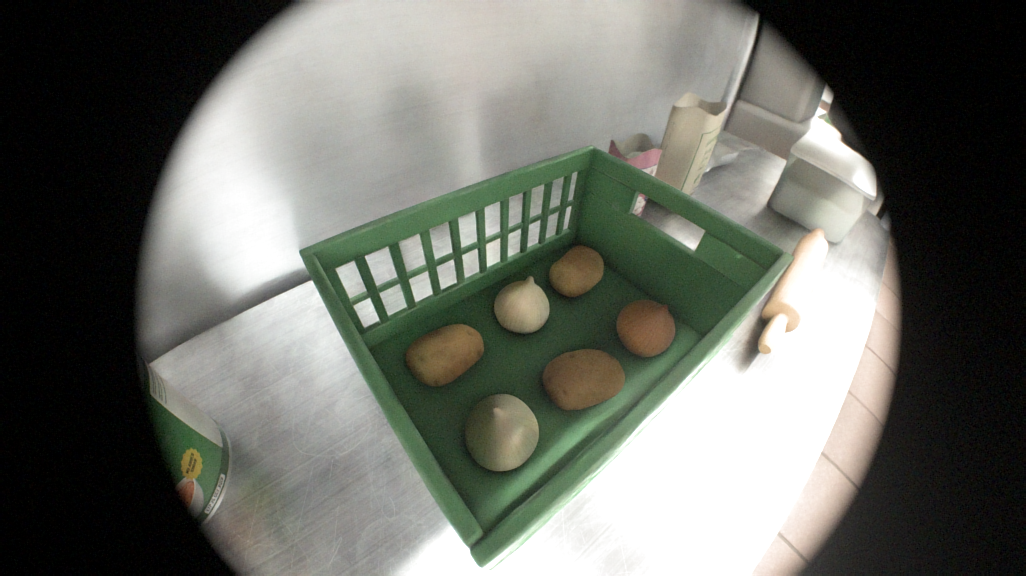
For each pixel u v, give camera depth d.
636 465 0.346
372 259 0.540
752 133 1.072
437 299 0.446
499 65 0.503
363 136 0.446
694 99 0.612
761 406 0.393
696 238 0.615
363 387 0.393
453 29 0.424
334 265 0.318
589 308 0.479
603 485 0.333
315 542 0.284
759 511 0.313
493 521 0.302
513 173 0.397
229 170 0.360
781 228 0.661
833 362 0.439
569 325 0.458
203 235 0.381
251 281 0.464
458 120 0.523
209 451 0.290
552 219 0.632
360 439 0.352
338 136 0.424
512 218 0.629
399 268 0.377
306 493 0.312
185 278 0.393
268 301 0.474
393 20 0.372
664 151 0.616
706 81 0.899
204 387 0.376
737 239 0.354
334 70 0.369
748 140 1.095
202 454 0.278
